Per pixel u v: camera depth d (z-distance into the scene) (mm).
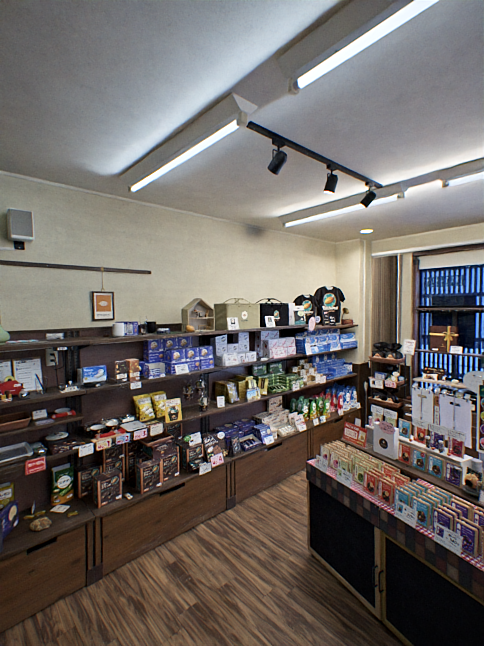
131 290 2851
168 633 1954
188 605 2126
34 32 1138
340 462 2270
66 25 1109
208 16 1074
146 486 2552
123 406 2814
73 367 2539
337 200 2908
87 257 2613
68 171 2250
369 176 2388
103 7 1044
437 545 1653
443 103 1552
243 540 2688
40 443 2354
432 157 2107
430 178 2453
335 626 1985
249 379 3500
